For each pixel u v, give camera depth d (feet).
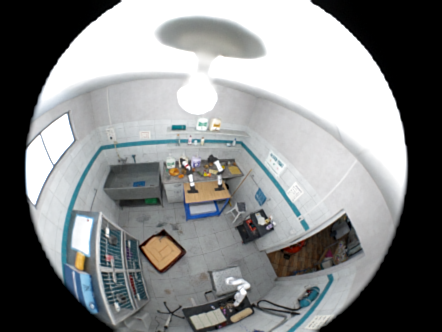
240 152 8.624
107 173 5.202
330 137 2.566
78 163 2.284
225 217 8.406
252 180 7.484
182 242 6.158
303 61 0.229
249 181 7.804
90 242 1.289
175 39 0.301
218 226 7.690
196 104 0.587
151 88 3.862
